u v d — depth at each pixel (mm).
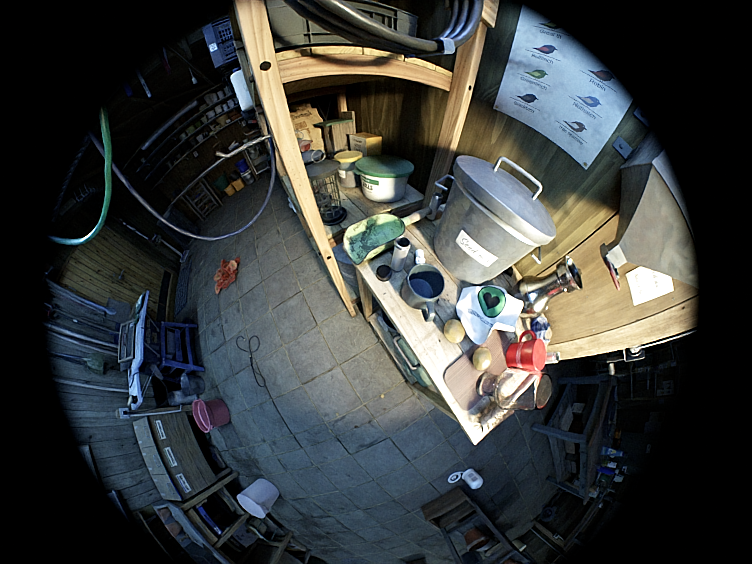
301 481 671
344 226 494
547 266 285
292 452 801
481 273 317
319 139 632
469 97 129
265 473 652
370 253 355
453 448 802
